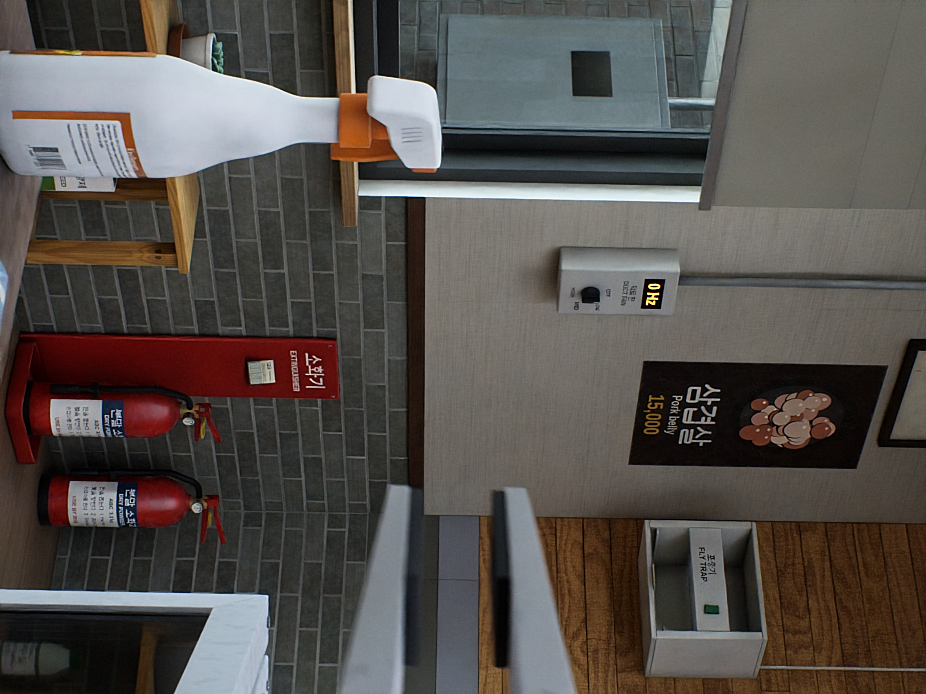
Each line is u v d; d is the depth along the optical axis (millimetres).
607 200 4031
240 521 4940
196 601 1506
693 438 4688
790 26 3600
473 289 4261
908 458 4745
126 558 4862
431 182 4054
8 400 4258
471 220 4084
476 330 4373
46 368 4468
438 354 4443
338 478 4843
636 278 4119
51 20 3657
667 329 4362
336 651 4703
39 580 4656
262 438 4709
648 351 4425
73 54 1117
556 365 4470
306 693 4627
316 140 1155
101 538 4898
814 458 4748
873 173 3908
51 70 1109
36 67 1109
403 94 1126
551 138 4035
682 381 4511
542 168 4030
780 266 4189
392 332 4384
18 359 4332
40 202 3851
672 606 4786
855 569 4879
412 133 1146
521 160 4044
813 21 3590
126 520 4635
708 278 4176
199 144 1140
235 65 3743
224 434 4699
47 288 4277
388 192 4033
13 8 1180
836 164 3887
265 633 1510
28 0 3618
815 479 4820
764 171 3905
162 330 4386
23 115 1110
